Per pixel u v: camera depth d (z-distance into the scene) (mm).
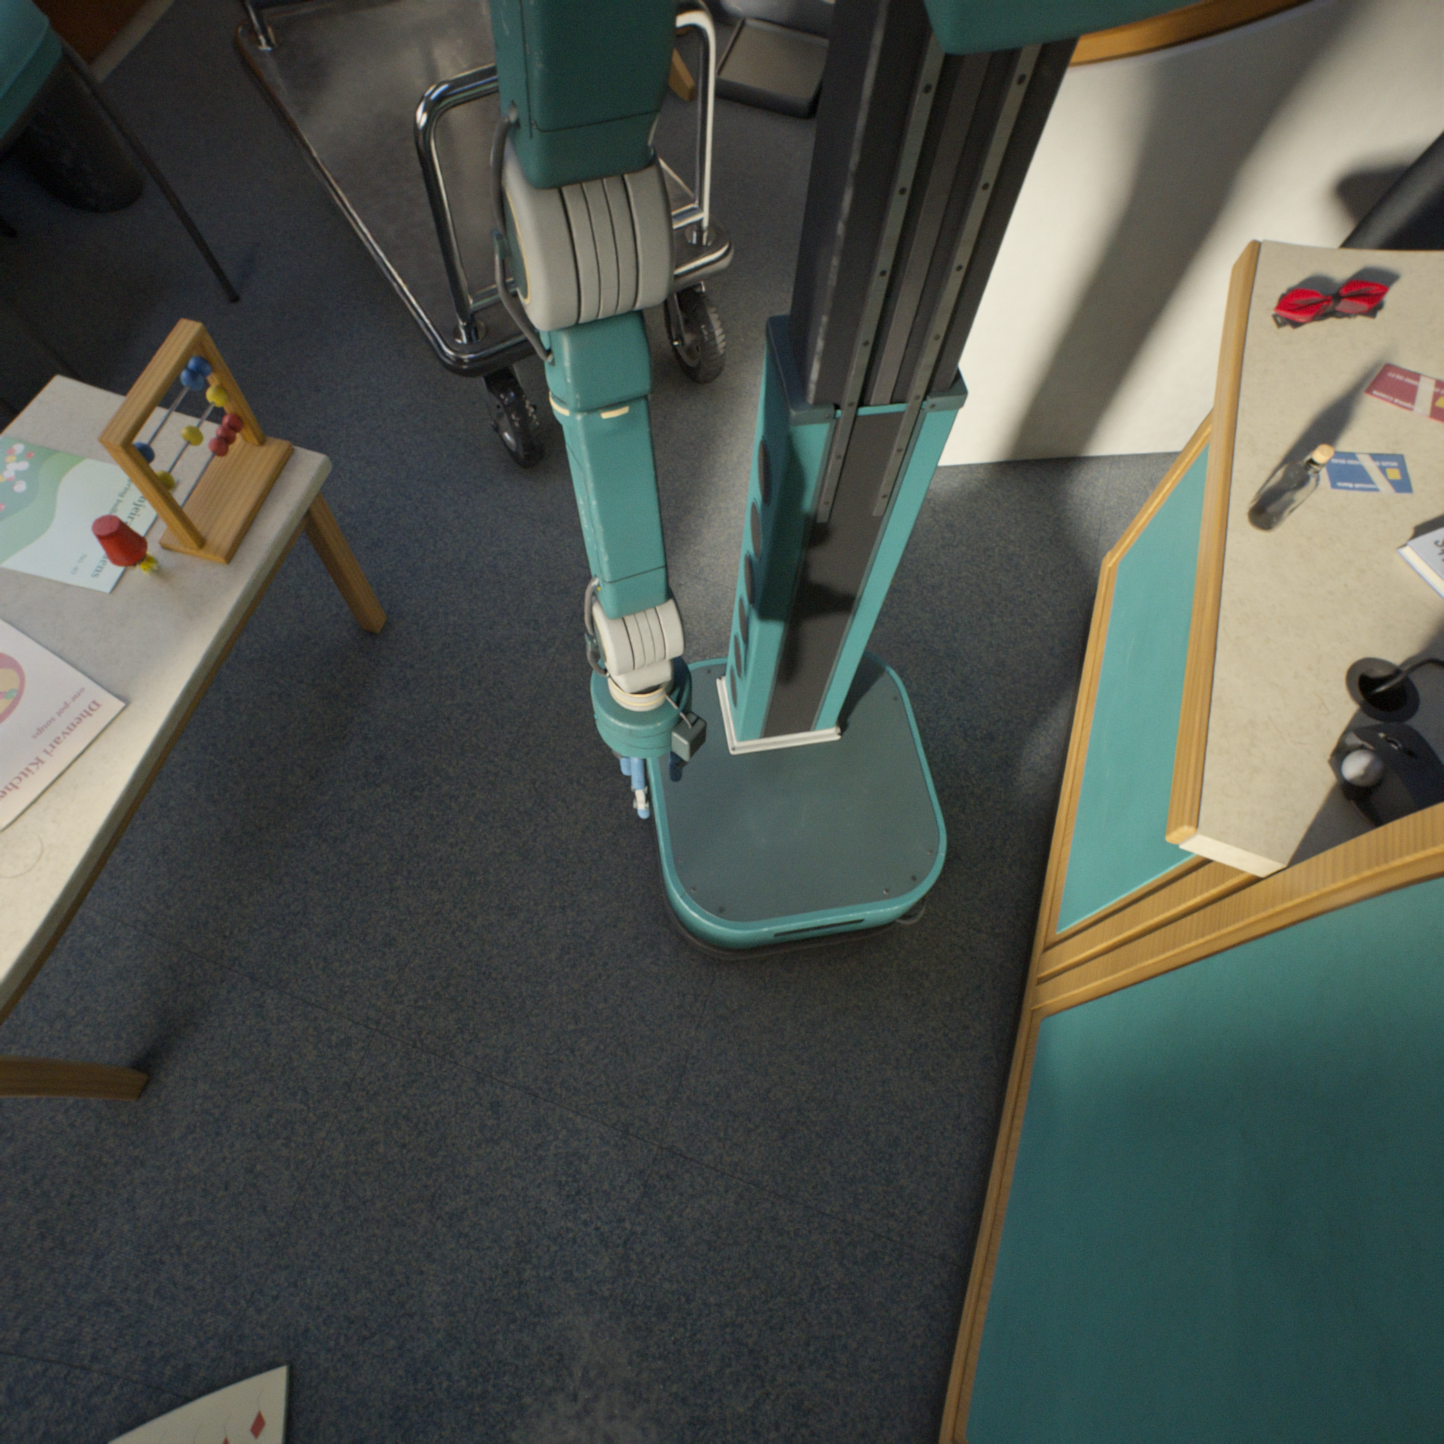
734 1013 1422
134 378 1905
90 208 2083
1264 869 793
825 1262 1286
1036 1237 1032
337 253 2090
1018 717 1663
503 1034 1395
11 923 1019
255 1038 1375
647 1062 1387
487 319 1616
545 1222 1292
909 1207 1321
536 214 443
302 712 1603
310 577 1719
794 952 1466
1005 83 516
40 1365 1212
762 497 889
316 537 1415
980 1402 1034
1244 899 819
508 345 1601
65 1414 1194
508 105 416
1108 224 1407
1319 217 1469
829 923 1252
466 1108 1349
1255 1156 691
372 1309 1237
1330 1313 591
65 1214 1272
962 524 1840
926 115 516
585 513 640
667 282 494
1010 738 1644
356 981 1417
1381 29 1273
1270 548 916
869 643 1715
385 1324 1230
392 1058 1373
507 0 363
